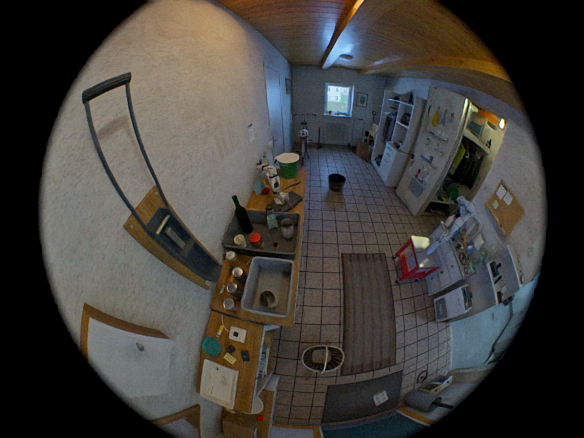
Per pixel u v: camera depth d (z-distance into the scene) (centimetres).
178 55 21.0
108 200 16.3
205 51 32.1
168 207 34.6
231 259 70.3
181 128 40.2
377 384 56.9
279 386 70.7
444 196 185.3
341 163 336.9
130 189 23.8
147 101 20.7
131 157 22.2
